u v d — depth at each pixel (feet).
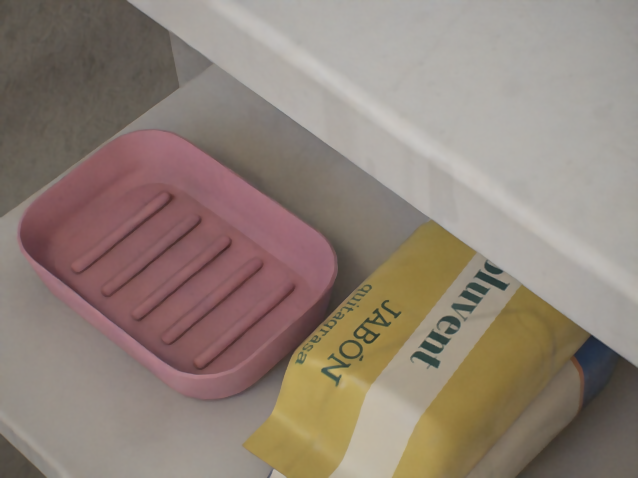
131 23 2.745
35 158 2.759
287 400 1.839
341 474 1.806
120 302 2.199
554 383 1.950
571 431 2.058
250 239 2.247
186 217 2.263
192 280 2.213
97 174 2.276
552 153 0.944
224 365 2.131
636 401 2.078
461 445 1.772
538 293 0.957
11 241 2.287
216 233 2.257
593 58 0.984
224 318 2.174
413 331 1.818
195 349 2.148
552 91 0.971
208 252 2.224
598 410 2.073
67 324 2.200
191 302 2.192
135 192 2.307
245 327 2.152
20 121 2.685
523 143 0.949
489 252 0.969
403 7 1.018
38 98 2.685
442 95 0.974
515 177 0.935
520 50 0.992
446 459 1.760
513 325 1.820
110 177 2.296
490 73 0.982
